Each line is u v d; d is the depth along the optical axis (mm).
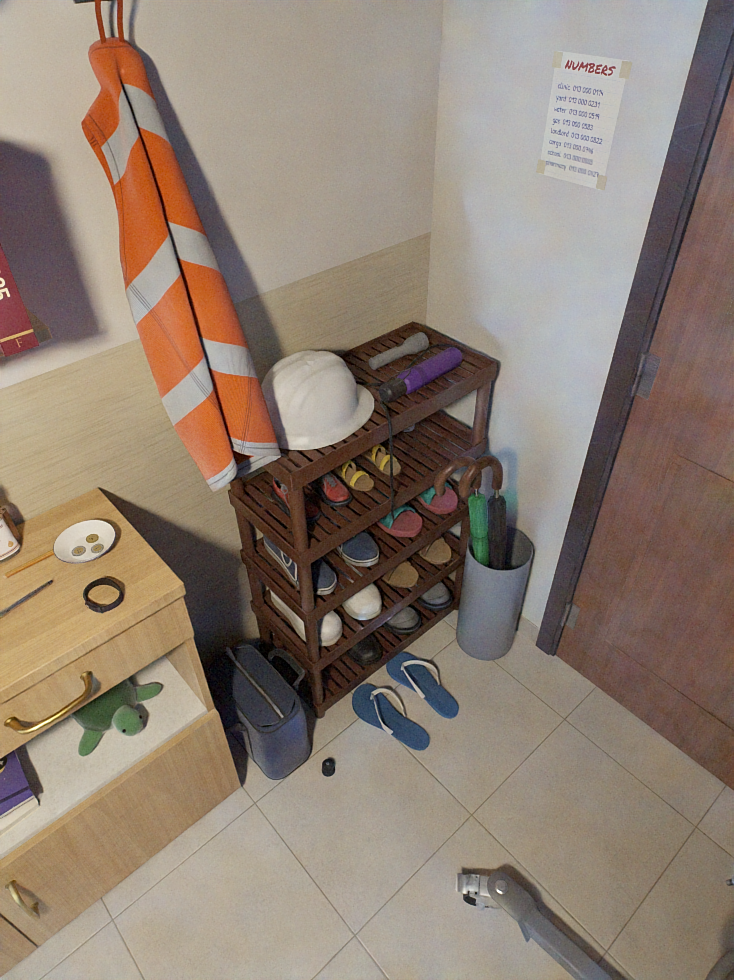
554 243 1396
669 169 1149
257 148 1225
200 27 1057
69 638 1068
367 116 1352
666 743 1846
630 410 1456
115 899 1573
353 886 1587
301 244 1399
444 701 1937
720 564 1449
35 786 1340
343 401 1366
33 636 1072
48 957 1487
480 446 1741
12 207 1005
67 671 1100
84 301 1150
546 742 1853
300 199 1342
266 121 1211
